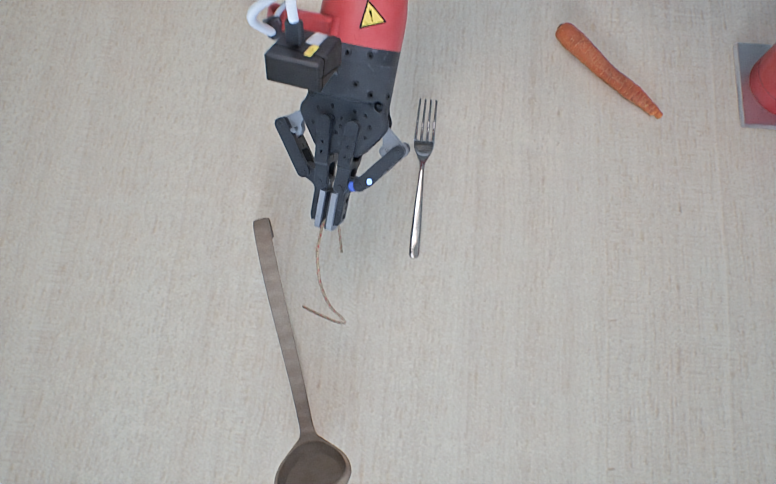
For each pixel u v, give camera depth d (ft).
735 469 2.415
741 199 2.721
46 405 2.450
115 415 2.443
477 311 2.572
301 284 2.595
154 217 2.667
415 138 2.770
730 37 2.944
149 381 2.480
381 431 2.438
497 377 2.500
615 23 2.957
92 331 2.532
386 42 1.920
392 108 2.822
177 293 2.578
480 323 2.559
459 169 2.744
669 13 2.976
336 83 1.934
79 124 2.782
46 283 2.583
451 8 2.970
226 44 2.902
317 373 2.496
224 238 2.645
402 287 2.596
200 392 2.471
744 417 2.469
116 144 2.758
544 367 2.513
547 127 2.805
